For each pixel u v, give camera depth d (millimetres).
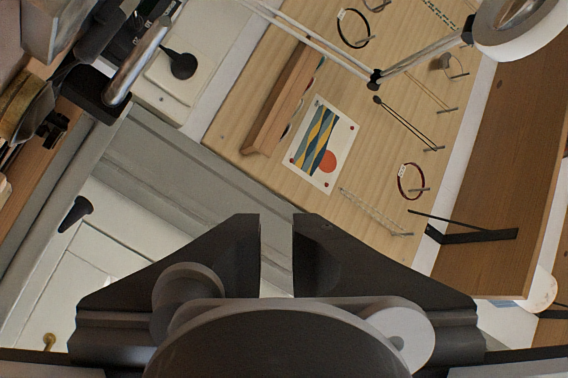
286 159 905
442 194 1092
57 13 212
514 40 520
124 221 897
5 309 645
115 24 497
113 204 892
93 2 283
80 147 730
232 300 103
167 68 787
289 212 889
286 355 76
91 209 770
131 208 906
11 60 273
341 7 1013
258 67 906
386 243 984
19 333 787
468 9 1202
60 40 260
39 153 689
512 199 965
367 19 1040
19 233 689
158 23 394
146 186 802
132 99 797
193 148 824
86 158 726
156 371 85
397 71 808
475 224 1015
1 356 112
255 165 878
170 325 102
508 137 1070
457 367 111
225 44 855
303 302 94
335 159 953
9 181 665
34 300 806
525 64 1149
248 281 177
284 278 921
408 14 1099
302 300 95
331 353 79
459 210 1079
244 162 869
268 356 76
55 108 707
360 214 964
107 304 124
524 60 1160
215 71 841
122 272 888
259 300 95
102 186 887
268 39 923
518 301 897
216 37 849
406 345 99
